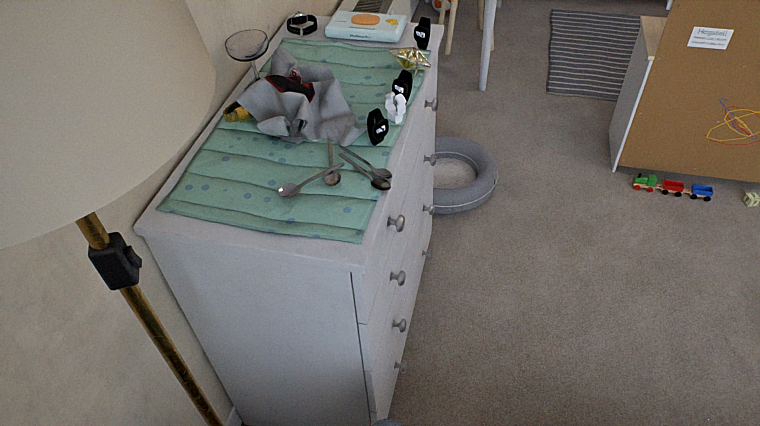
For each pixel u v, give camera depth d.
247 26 1.283
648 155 2.132
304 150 1.065
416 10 3.308
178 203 0.976
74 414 0.885
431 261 1.952
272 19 1.409
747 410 1.521
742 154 2.027
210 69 0.492
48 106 0.339
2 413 0.742
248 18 1.282
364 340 1.054
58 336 0.828
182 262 1.010
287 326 1.085
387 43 1.344
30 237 0.370
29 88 0.328
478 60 2.877
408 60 1.203
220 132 1.116
